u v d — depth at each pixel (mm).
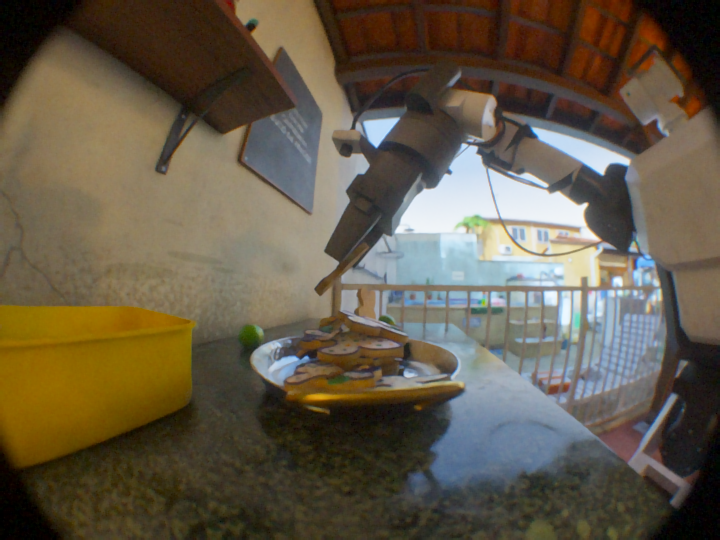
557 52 520
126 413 80
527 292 933
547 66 678
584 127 927
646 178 88
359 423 165
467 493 75
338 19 730
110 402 69
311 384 147
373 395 104
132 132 173
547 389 853
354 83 1218
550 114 985
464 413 168
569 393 812
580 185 246
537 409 143
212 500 60
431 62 868
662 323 2103
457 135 204
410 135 198
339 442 136
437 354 296
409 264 6590
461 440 128
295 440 134
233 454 104
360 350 178
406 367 307
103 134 124
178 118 249
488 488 74
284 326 647
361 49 976
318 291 224
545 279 4801
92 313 138
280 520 60
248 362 298
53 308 80
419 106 193
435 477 94
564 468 63
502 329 3357
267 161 540
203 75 200
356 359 169
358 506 76
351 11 668
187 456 86
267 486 83
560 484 53
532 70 700
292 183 689
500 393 195
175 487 57
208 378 216
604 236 240
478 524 51
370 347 177
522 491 62
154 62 127
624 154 848
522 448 100
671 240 69
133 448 67
